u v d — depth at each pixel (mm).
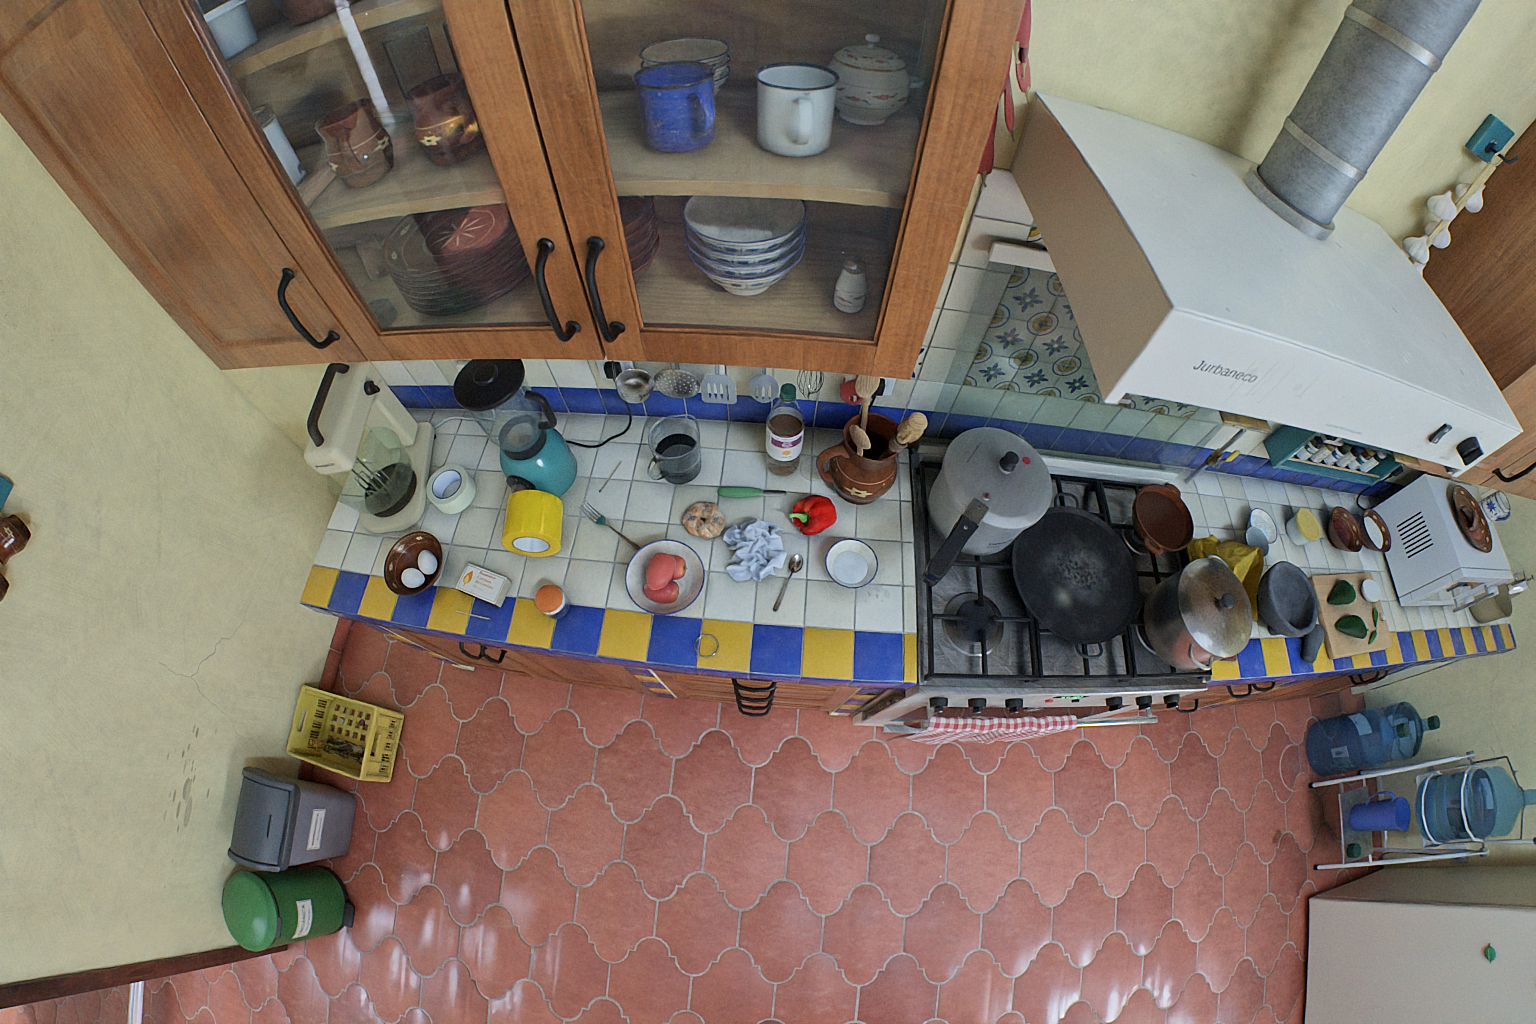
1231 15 397
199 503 1232
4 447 589
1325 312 386
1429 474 1076
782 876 1608
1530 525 944
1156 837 1583
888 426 1130
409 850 1592
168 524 1115
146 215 435
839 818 1699
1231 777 1656
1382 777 1499
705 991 1417
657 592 1079
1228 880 1457
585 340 679
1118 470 1240
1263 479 1289
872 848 1647
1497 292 405
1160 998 1273
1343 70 309
